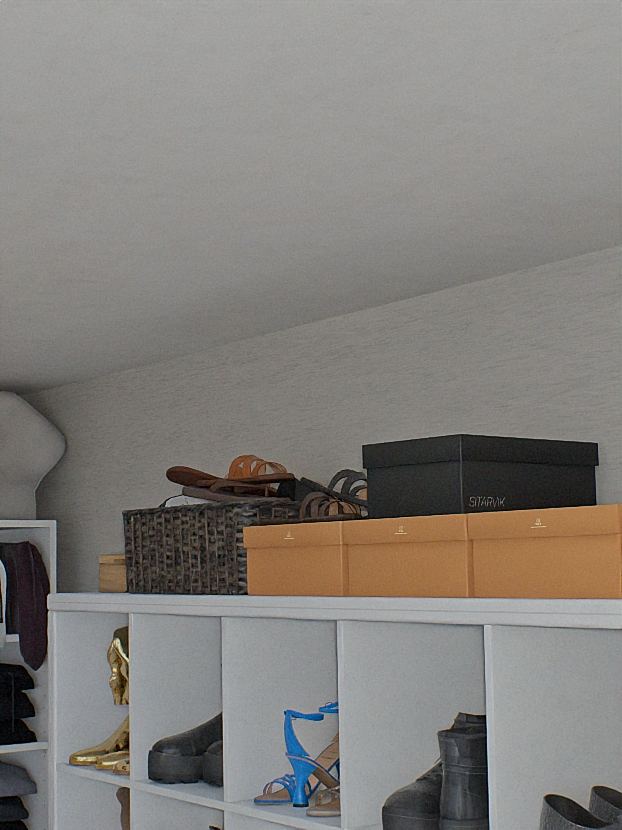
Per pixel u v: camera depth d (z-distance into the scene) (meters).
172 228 2.229
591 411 2.442
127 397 3.781
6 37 1.412
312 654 2.696
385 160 1.875
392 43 1.452
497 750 2.012
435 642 2.422
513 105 1.657
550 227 2.270
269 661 2.637
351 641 2.316
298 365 3.153
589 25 1.410
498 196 2.071
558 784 2.077
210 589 2.686
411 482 2.237
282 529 2.483
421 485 2.219
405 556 2.218
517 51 1.480
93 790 3.162
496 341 2.642
